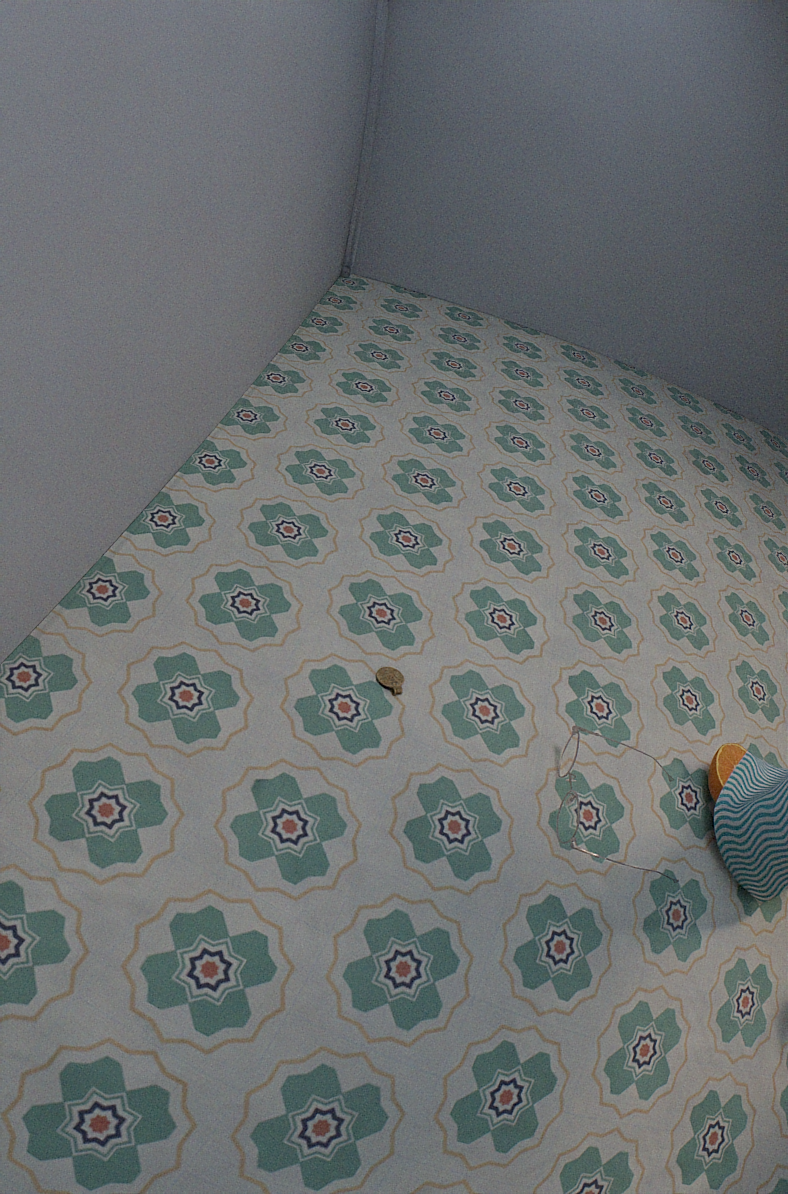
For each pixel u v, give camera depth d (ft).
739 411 2.665
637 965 0.818
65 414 1.673
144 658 1.872
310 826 1.394
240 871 1.328
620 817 1.176
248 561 2.159
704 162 2.283
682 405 2.786
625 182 2.735
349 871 1.280
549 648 1.695
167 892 1.308
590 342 3.327
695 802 1.104
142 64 1.406
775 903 0.687
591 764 1.337
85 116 1.306
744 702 1.284
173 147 1.661
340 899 1.227
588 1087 0.617
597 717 1.452
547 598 1.860
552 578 1.929
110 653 1.896
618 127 2.613
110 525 2.188
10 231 1.248
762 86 1.733
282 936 1.181
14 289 1.323
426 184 3.647
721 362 2.673
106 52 1.282
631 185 2.714
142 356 1.934
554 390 2.960
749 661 1.399
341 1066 0.903
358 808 1.410
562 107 2.810
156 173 1.633
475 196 3.465
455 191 3.539
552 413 2.780
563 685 1.573
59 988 1.145
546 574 1.948
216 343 2.453
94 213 1.462
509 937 1.033
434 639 1.805
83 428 1.780
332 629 1.890
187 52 1.554
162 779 1.552
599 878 1.063
